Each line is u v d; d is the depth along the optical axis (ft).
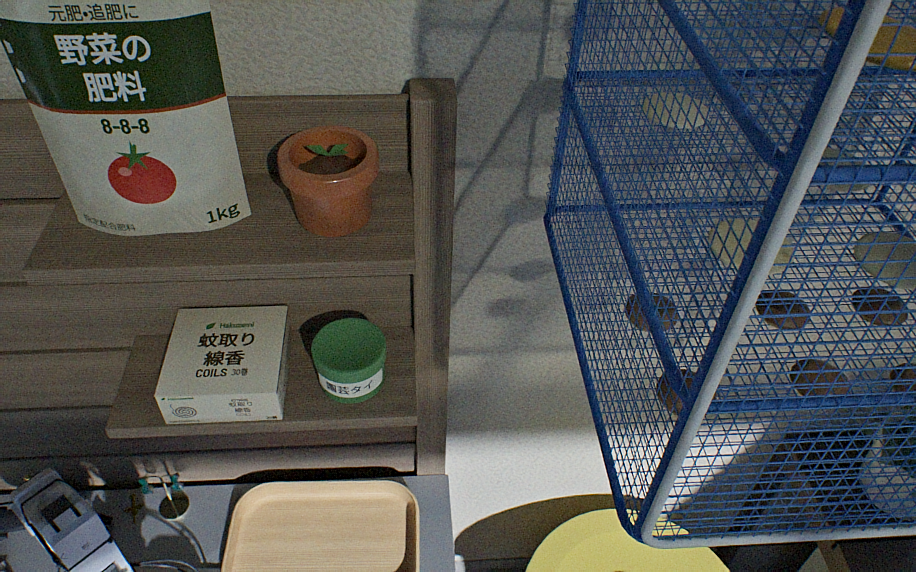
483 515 4.424
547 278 3.063
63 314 2.844
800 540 1.691
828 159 0.945
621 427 3.869
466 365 3.424
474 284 3.058
